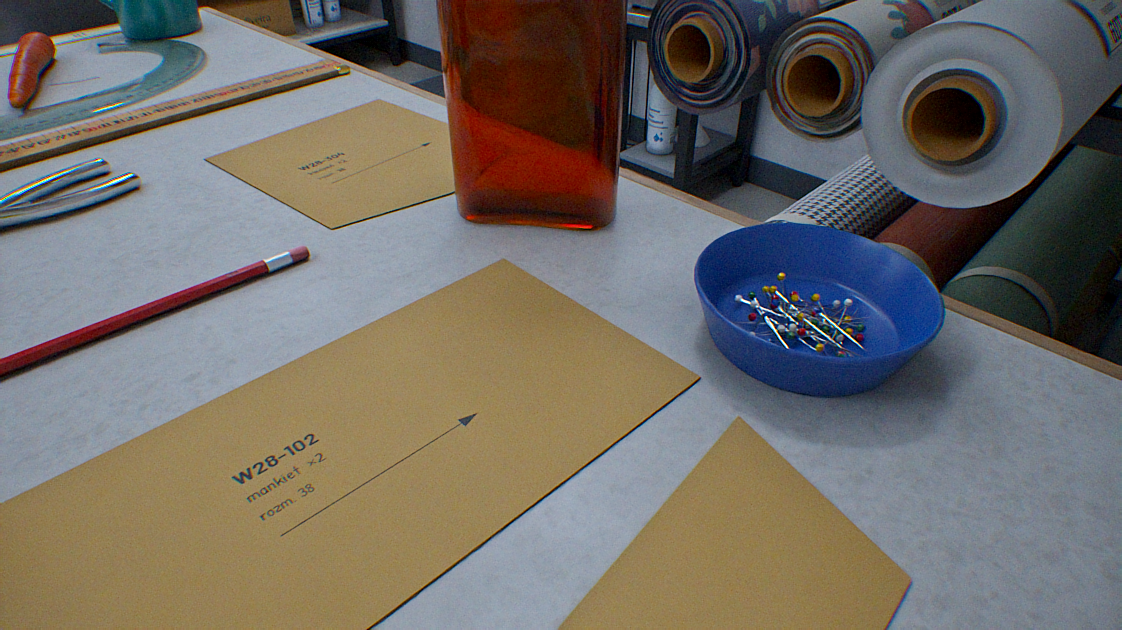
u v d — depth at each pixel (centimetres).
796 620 20.8
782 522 23.7
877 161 46.7
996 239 84.2
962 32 39.9
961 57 40.6
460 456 26.1
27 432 27.3
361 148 48.8
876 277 32.8
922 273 30.8
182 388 29.4
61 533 23.4
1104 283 133.8
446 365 30.3
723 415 27.9
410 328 32.4
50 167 47.1
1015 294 71.9
